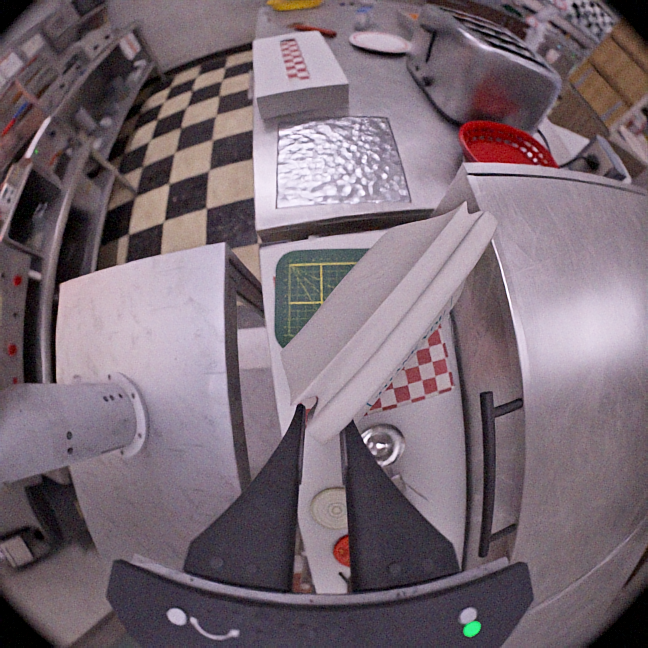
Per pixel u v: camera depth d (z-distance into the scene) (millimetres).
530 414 174
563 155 371
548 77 197
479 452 261
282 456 104
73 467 277
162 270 325
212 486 273
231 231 1342
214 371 299
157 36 1194
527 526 151
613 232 178
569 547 125
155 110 1642
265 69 361
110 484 273
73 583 341
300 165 371
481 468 252
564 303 183
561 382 173
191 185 1421
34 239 704
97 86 1247
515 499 169
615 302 169
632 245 169
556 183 200
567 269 187
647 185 178
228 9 1179
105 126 1197
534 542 143
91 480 273
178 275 322
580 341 174
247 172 1410
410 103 394
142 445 276
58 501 608
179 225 1372
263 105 363
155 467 278
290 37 392
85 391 217
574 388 169
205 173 1431
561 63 978
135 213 1417
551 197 199
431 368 312
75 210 982
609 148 227
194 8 1039
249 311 1262
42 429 129
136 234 1385
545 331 183
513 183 208
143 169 1490
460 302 293
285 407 312
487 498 165
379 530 70
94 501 265
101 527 255
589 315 175
